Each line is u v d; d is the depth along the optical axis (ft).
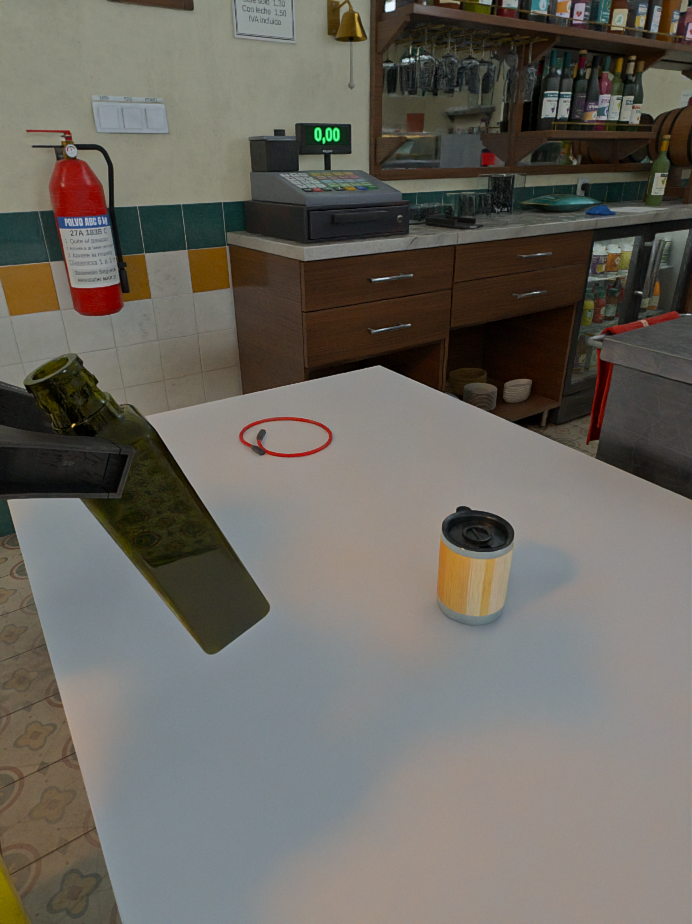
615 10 8.592
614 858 1.469
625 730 1.794
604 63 8.941
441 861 1.466
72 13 5.535
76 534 2.775
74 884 3.580
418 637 2.152
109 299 6.088
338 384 4.585
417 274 6.664
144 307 6.860
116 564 2.564
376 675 1.996
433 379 7.649
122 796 1.626
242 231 7.089
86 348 6.669
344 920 1.356
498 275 7.388
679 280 10.096
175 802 1.609
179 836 1.528
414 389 4.466
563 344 8.897
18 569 6.361
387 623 2.218
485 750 1.739
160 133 6.261
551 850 1.487
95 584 2.444
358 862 1.467
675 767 1.684
